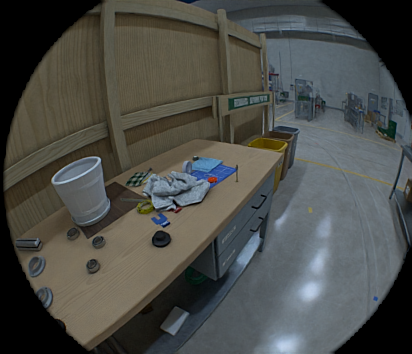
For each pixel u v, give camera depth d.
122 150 1.033
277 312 1.006
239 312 1.054
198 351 0.798
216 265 0.755
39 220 0.707
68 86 0.701
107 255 0.494
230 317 1.025
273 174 1.052
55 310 0.272
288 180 2.586
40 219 0.713
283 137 2.584
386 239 1.274
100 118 0.951
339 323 0.768
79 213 0.576
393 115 6.374
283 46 11.984
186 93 1.496
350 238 1.458
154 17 0.953
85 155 0.930
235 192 0.779
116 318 0.311
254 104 2.248
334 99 11.676
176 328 0.794
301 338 0.774
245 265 1.230
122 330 0.761
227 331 0.928
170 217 0.661
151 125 1.300
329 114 8.819
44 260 0.416
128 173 1.021
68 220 0.642
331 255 1.347
